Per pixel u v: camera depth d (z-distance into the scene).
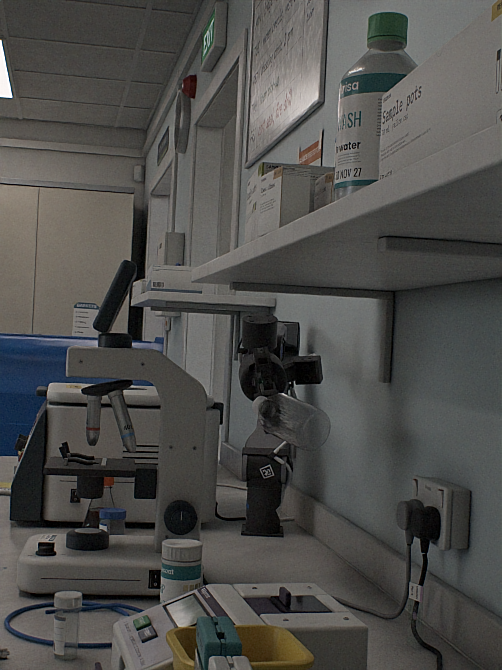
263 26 2.665
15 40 4.675
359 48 1.781
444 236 0.775
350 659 0.933
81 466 1.382
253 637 0.889
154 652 0.924
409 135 0.658
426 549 1.229
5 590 1.361
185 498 1.406
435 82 0.611
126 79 5.283
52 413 1.815
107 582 1.333
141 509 1.839
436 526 1.215
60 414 1.812
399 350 1.495
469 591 1.207
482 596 1.170
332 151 1.929
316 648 0.925
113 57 4.880
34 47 4.774
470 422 1.228
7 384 4.793
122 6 4.105
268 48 2.583
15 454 4.780
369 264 1.064
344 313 1.794
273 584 1.082
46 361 4.800
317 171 1.213
